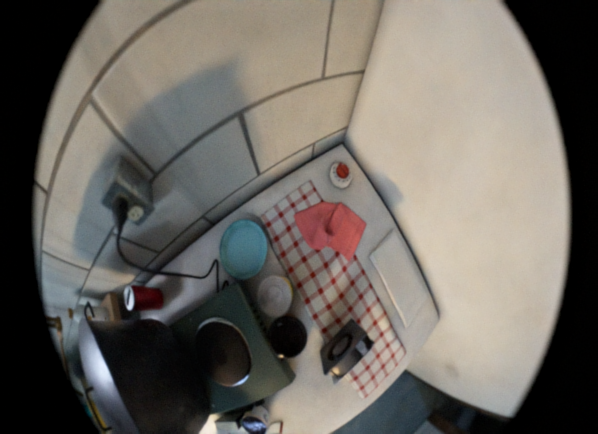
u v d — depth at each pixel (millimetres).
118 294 276
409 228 451
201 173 297
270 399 309
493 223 158
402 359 346
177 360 206
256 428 229
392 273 423
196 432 126
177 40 91
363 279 424
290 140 413
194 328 295
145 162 179
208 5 81
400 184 419
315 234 438
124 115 96
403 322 384
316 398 316
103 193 98
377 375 333
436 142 252
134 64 66
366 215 484
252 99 249
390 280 416
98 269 158
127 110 97
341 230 458
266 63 206
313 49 223
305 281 418
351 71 316
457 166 221
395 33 188
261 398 257
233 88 209
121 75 58
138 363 107
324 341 373
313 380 335
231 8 102
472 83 107
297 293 411
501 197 126
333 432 722
